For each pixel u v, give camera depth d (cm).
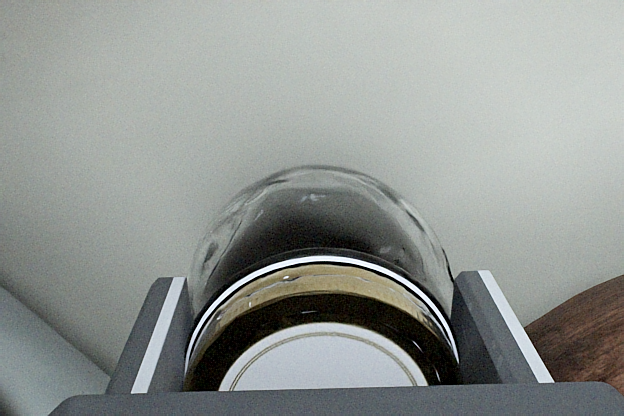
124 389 13.0
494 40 21.3
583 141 22.5
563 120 22.3
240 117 22.0
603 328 17.7
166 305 16.0
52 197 22.8
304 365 15.2
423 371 15.3
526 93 21.9
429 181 22.9
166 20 20.8
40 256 23.6
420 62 21.5
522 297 24.6
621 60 21.6
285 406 10.9
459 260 24.0
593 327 18.0
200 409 10.9
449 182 23.0
